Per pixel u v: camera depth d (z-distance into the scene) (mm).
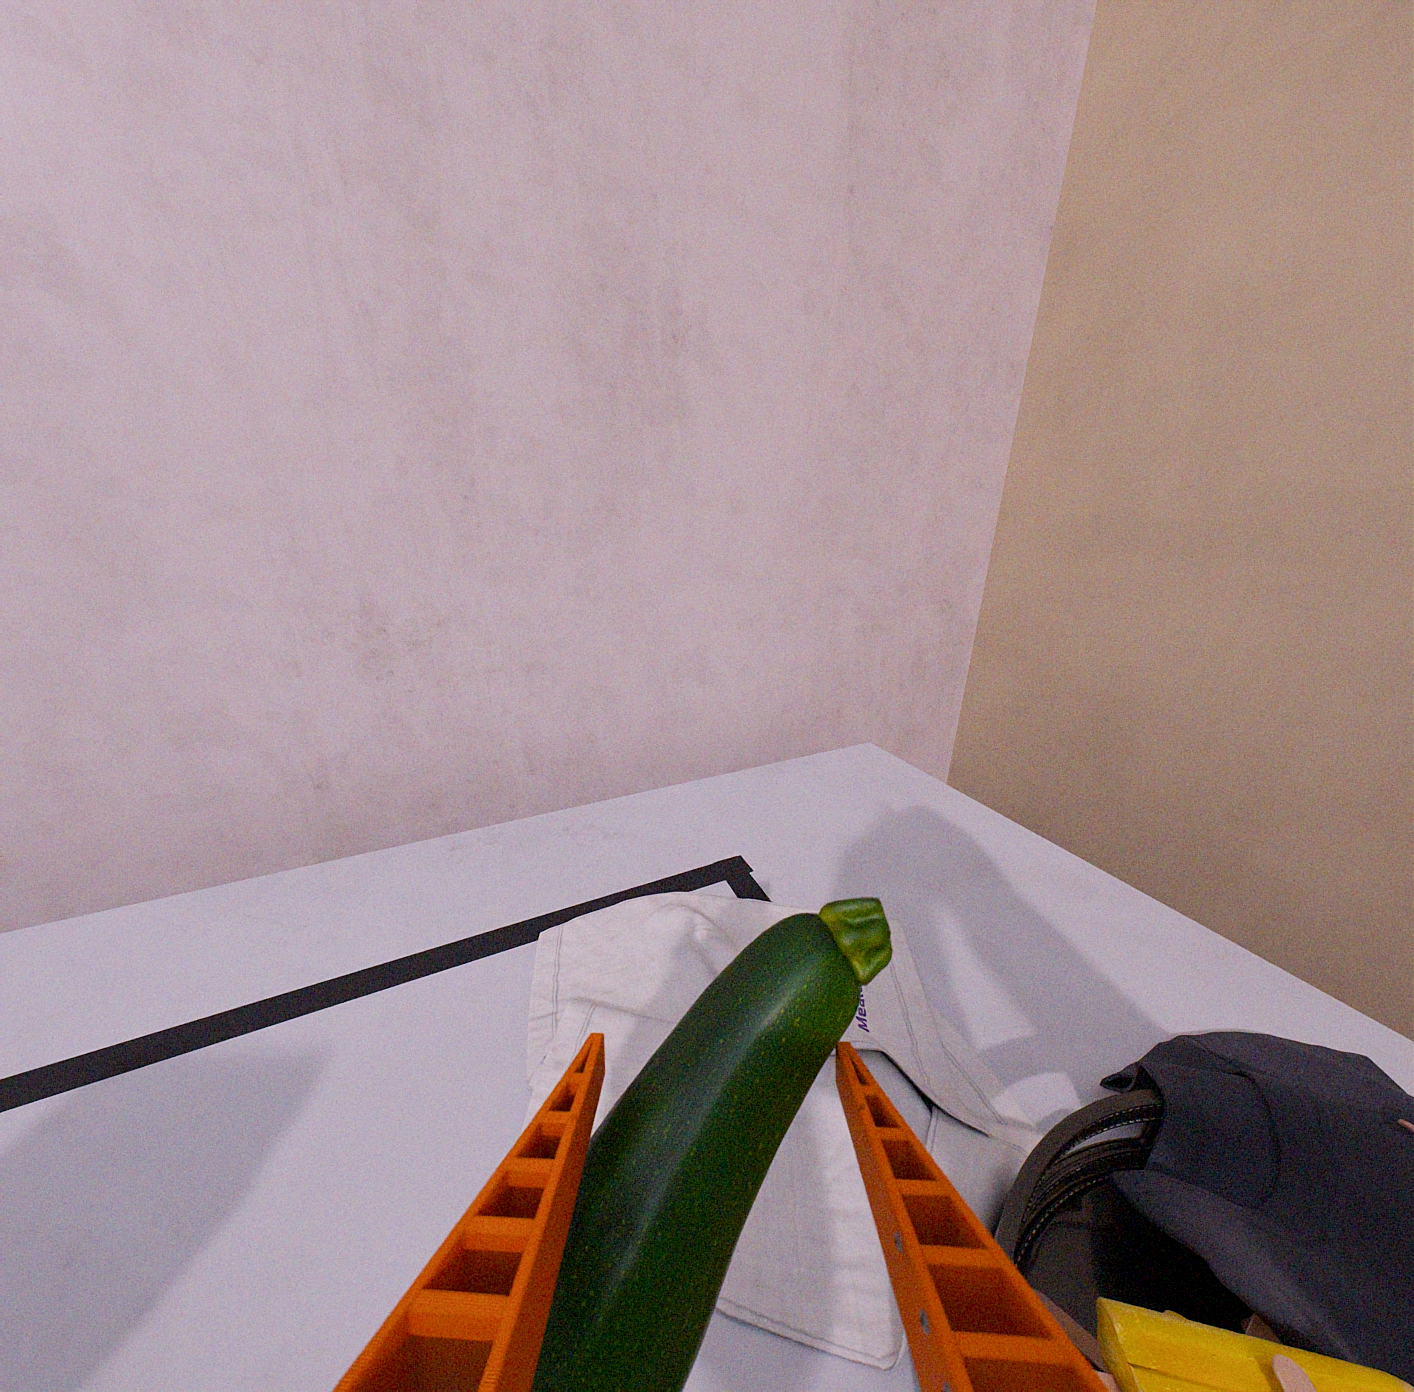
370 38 498
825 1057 124
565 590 738
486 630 715
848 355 786
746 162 652
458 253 574
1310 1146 254
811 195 693
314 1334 250
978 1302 80
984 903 523
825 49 645
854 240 734
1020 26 726
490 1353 75
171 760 625
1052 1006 411
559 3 540
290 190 510
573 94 568
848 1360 239
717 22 595
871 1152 101
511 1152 101
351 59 498
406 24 504
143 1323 255
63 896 628
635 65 580
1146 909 511
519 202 580
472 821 798
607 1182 110
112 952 481
